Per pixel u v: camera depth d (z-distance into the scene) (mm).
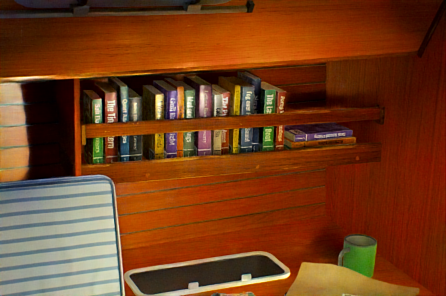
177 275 2041
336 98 2388
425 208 2007
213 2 1580
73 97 1853
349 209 2360
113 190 1427
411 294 1882
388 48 1930
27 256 1356
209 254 2183
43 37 1483
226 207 2337
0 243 1344
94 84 2016
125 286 1982
